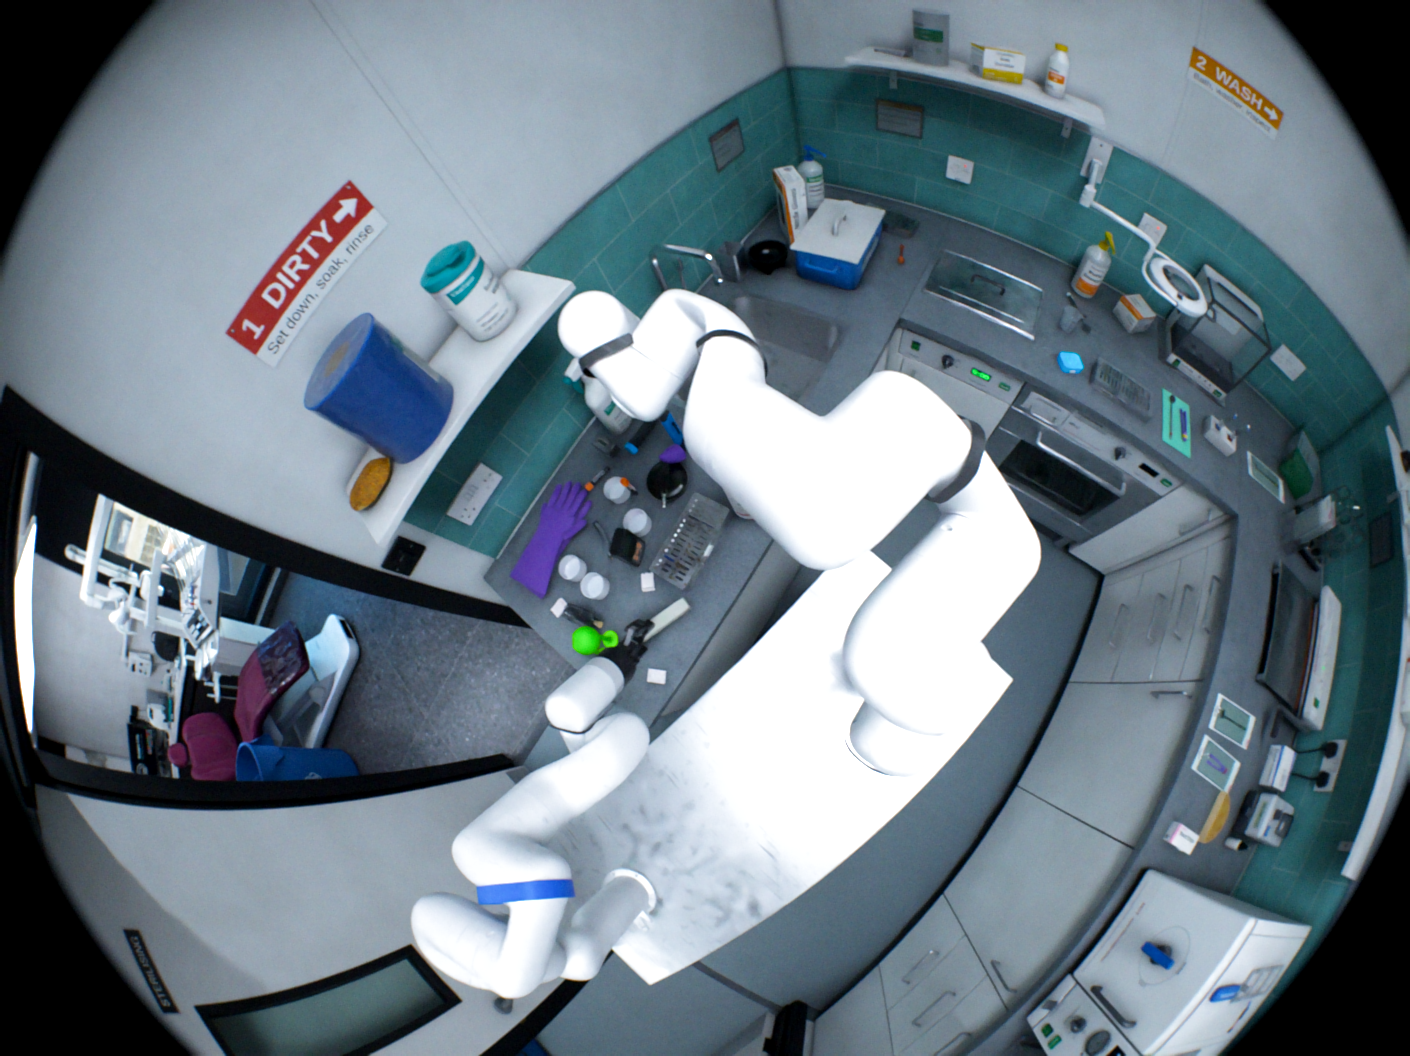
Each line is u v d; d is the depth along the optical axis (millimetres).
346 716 2098
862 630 261
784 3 712
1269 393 590
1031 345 924
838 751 715
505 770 1609
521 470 1022
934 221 1157
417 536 833
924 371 1199
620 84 638
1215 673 512
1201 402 718
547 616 987
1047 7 329
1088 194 584
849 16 675
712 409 299
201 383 325
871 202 1250
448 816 1117
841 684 759
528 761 1757
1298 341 379
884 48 718
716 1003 1127
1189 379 746
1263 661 444
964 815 1262
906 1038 537
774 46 850
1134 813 549
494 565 1077
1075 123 581
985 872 963
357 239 451
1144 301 794
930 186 1095
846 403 257
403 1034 280
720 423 291
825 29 752
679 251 848
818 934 1203
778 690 784
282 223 333
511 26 393
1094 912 428
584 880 711
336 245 427
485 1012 480
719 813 720
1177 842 382
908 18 596
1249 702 431
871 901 1216
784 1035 861
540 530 1054
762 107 985
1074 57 410
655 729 1695
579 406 1091
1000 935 656
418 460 584
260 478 473
